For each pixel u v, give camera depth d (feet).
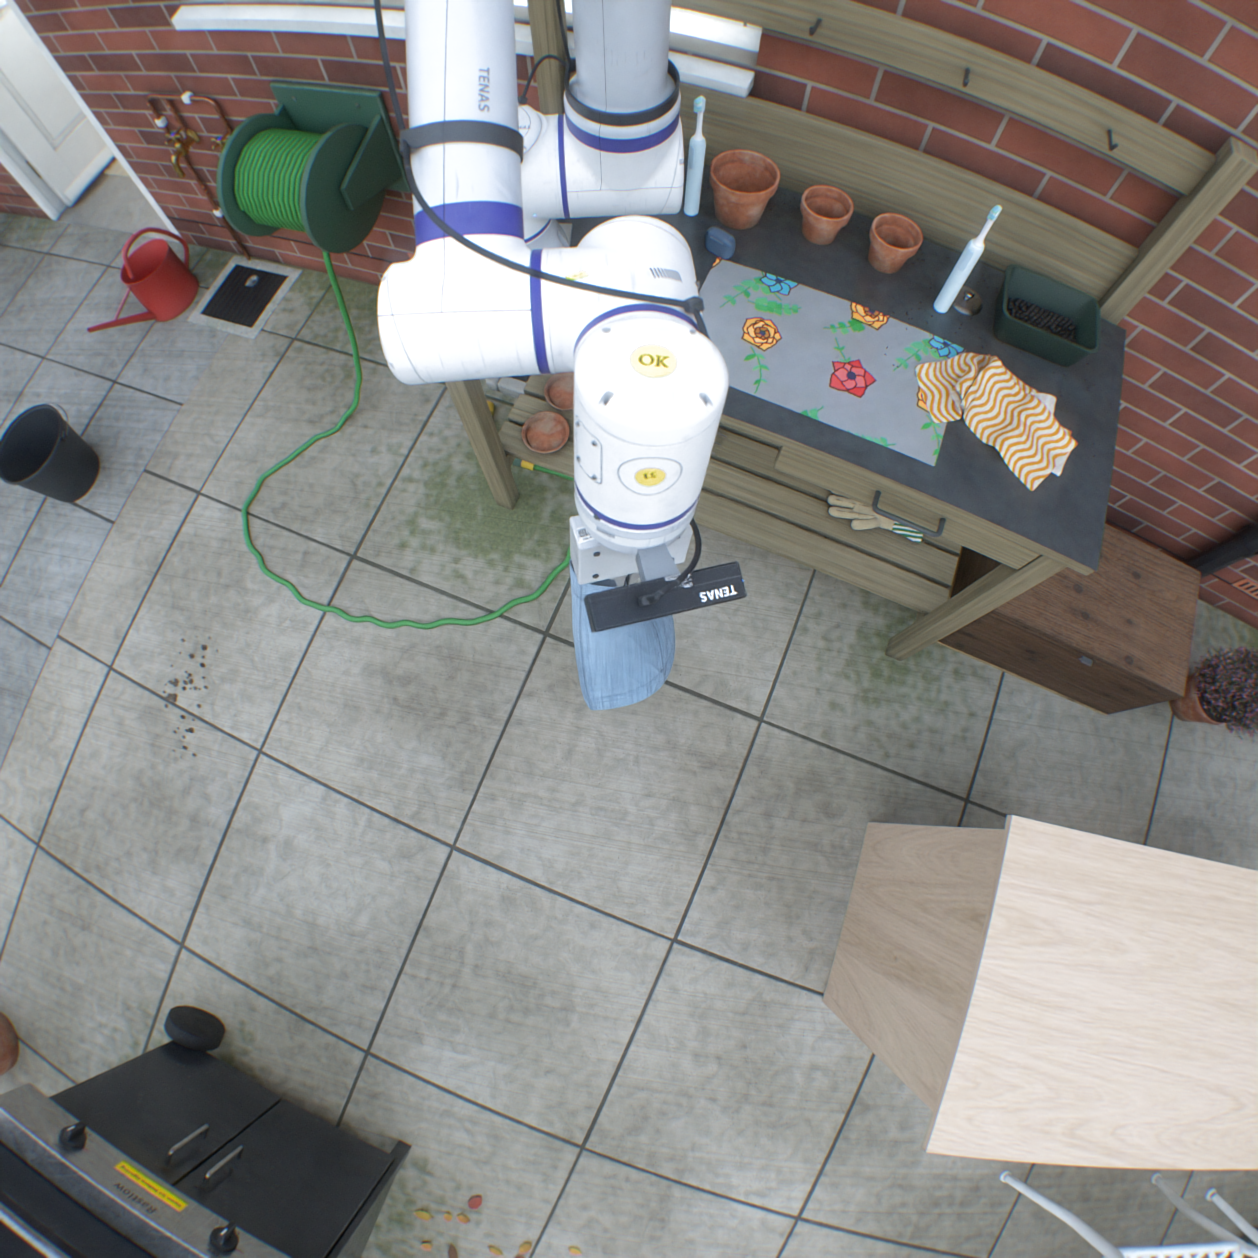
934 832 4.307
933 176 3.386
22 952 5.367
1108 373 3.539
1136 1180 4.801
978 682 5.958
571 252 1.591
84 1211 2.700
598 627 1.737
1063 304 3.501
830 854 5.633
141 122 5.234
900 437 3.416
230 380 6.771
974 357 3.444
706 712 5.921
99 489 6.504
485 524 6.333
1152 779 5.719
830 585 6.174
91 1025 5.227
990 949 3.125
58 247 7.440
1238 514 4.799
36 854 5.599
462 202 1.490
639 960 5.449
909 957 4.058
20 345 7.039
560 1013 5.347
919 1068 3.406
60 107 6.611
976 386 3.381
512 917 5.536
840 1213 4.884
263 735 5.887
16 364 6.971
